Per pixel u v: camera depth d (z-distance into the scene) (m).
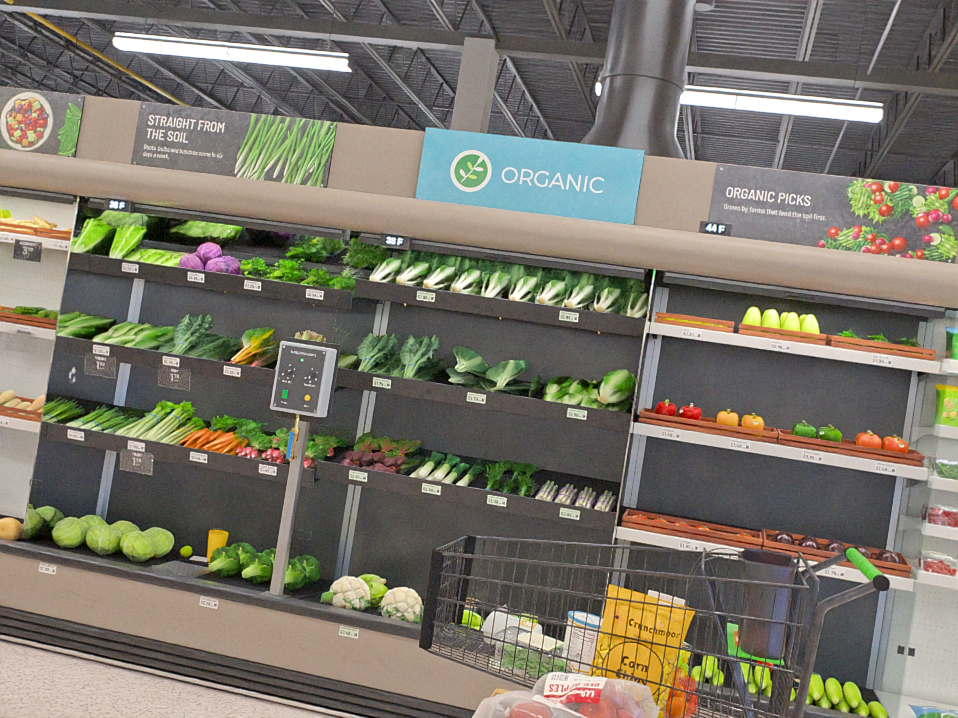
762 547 4.134
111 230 4.986
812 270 3.971
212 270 4.732
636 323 4.342
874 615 4.515
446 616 2.956
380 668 4.104
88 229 4.810
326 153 4.666
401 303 5.005
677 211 4.357
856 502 4.553
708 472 4.683
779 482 4.621
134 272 4.810
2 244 5.446
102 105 4.908
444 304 4.515
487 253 4.342
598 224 4.159
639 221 4.386
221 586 4.265
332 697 4.106
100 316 5.001
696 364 4.718
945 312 3.980
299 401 4.148
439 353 4.955
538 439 4.841
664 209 4.368
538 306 4.423
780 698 2.638
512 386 4.515
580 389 4.543
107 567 4.328
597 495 4.544
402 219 4.301
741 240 4.056
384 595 4.561
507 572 4.837
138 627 4.314
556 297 4.736
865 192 4.204
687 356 4.728
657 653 2.525
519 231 4.200
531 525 4.827
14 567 4.440
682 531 4.184
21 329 4.846
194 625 4.266
